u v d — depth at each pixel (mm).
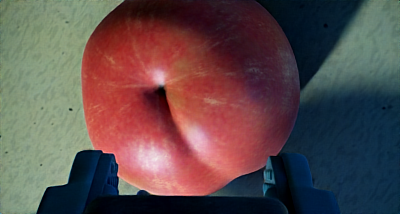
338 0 307
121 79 259
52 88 353
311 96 312
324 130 311
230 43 252
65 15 349
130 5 268
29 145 358
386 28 301
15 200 362
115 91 260
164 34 254
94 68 267
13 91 360
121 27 263
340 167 309
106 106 262
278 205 115
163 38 254
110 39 265
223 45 252
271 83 256
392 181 302
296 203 179
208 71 250
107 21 272
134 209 112
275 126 263
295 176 193
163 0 261
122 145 261
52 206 176
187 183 265
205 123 251
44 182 356
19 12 357
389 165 302
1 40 361
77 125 349
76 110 349
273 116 259
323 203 179
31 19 355
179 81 253
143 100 257
